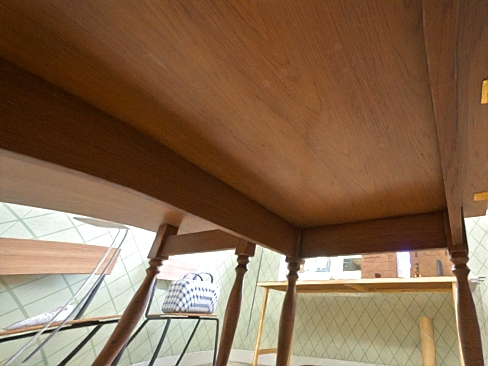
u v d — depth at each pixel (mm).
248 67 341
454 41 196
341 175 572
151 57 347
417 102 380
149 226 952
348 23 287
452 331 2060
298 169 558
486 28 293
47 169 629
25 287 1838
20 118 392
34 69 405
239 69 344
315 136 458
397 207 712
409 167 533
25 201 791
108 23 329
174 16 304
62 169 406
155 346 2259
